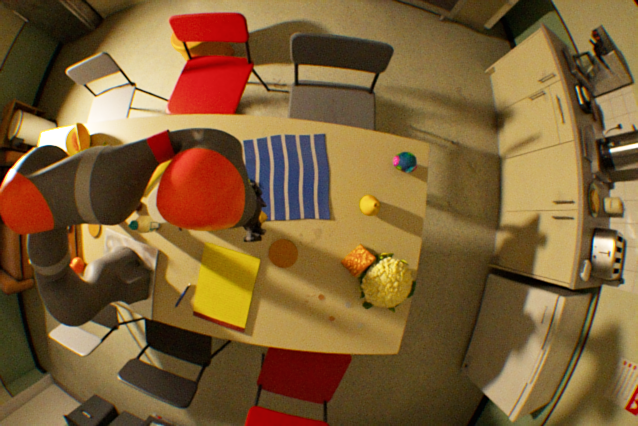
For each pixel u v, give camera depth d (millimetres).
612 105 560
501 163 1611
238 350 1606
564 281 835
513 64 1203
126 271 736
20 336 1307
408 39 1587
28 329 1503
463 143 1617
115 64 863
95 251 835
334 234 862
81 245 832
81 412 1177
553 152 971
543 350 824
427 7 1409
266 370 1161
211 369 1604
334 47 839
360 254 827
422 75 1597
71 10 917
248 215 437
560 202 931
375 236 866
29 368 1285
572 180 824
